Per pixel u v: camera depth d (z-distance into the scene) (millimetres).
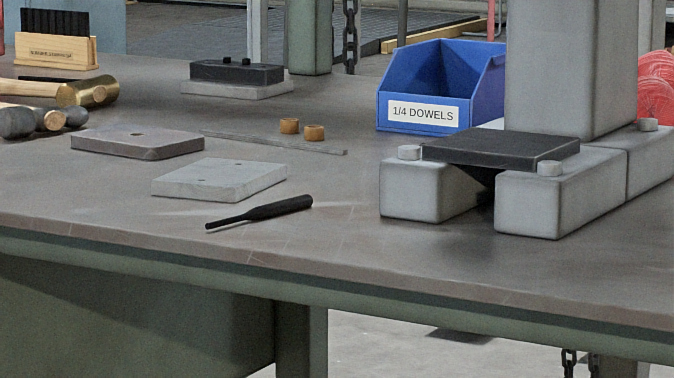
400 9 4974
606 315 1061
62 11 2036
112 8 6784
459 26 9406
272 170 1395
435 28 9258
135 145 1503
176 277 1293
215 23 9328
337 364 3756
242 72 1842
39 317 1654
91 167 1466
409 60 1684
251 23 5784
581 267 1144
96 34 6713
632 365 2042
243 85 1837
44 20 2053
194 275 1284
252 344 2011
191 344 1896
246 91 1821
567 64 1344
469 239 1219
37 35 2056
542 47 1352
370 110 1756
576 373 3699
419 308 1188
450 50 1735
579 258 1167
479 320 1166
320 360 2059
